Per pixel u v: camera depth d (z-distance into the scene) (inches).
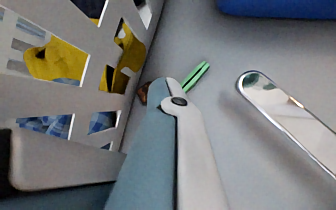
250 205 4.43
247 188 4.51
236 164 4.73
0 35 7.14
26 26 15.29
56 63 7.41
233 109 4.88
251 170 4.50
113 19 3.25
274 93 2.63
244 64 4.77
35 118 8.31
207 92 5.32
